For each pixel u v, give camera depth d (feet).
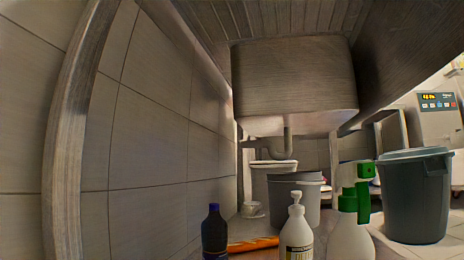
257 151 7.147
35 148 0.539
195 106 2.172
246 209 2.783
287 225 1.135
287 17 1.761
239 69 2.173
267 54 2.125
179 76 1.828
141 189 1.194
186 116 1.945
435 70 0.815
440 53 0.744
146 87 1.327
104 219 0.847
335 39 1.971
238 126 3.582
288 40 2.099
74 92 0.555
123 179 1.043
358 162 0.580
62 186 0.478
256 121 2.286
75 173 0.539
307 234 1.061
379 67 1.549
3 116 0.409
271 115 2.023
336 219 2.327
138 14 1.198
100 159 0.890
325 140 6.653
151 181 1.312
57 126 0.494
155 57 1.436
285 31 1.982
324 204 6.099
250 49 2.186
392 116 5.255
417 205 2.060
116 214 0.939
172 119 1.675
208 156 2.469
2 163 0.393
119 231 0.932
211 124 2.653
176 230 1.545
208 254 1.167
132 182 1.117
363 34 1.794
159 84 1.494
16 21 0.416
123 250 0.924
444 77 5.802
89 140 0.829
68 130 0.527
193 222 1.882
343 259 0.537
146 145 1.299
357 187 0.570
